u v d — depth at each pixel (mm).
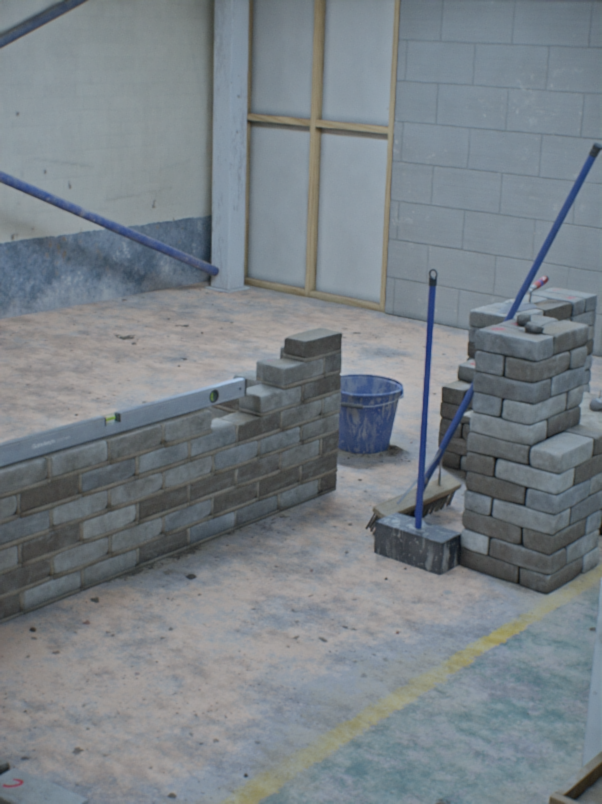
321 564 4135
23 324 7172
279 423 4454
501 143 6997
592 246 6772
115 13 7466
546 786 2965
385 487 4839
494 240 7144
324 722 3204
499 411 3940
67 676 3386
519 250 7055
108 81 7528
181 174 8136
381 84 7525
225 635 3639
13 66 6996
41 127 7223
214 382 6156
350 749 3089
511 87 6893
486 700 3334
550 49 6705
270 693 3334
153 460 4007
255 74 8118
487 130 7037
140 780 2936
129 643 3574
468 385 5028
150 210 7993
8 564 3638
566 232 6852
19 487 3612
